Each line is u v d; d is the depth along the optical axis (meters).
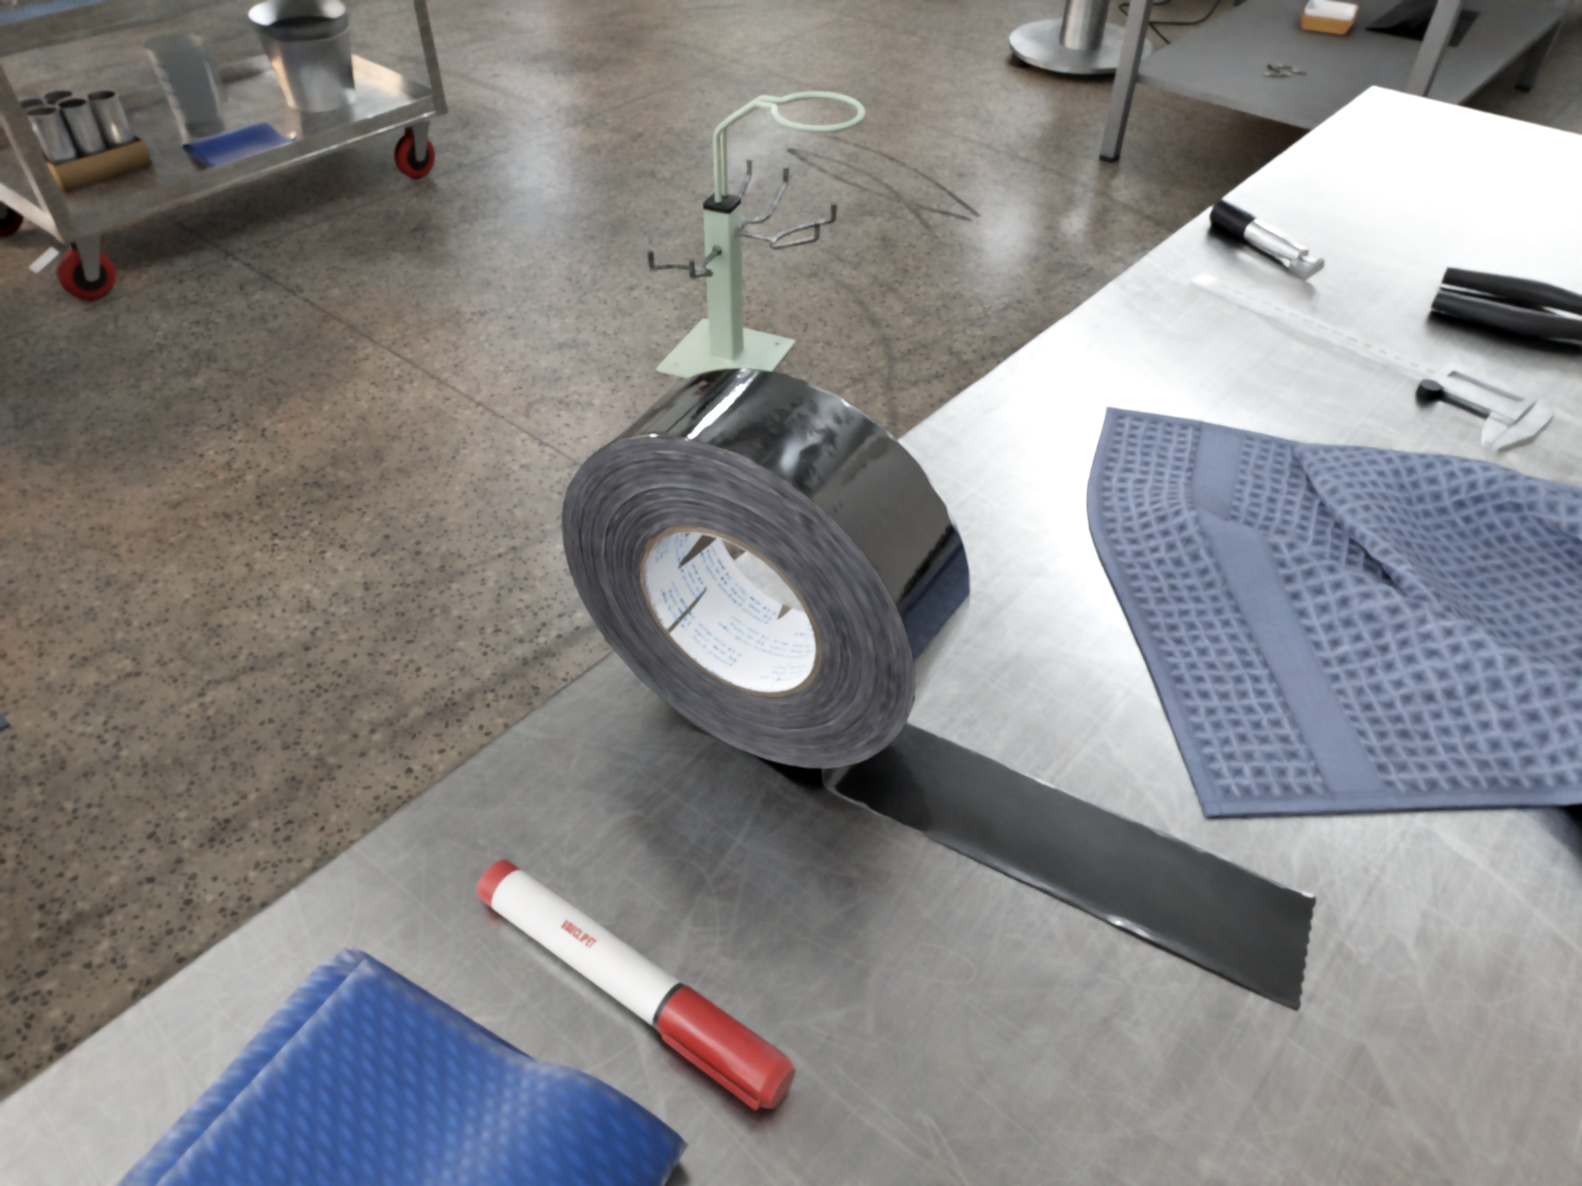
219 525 1.819
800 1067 0.396
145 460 1.935
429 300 2.325
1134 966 0.425
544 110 3.027
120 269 2.391
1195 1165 0.376
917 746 0.497
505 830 0.464
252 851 1.390
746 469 0.387
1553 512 0.579
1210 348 0.732
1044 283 2.407
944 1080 0.394
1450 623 0.516
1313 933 0.436
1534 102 3.117
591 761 0.490
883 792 0.479
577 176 2.747
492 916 0.436
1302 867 0.457
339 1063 0.389
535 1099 0.365
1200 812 0.475
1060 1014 0.411
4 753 1.493
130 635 1.645
